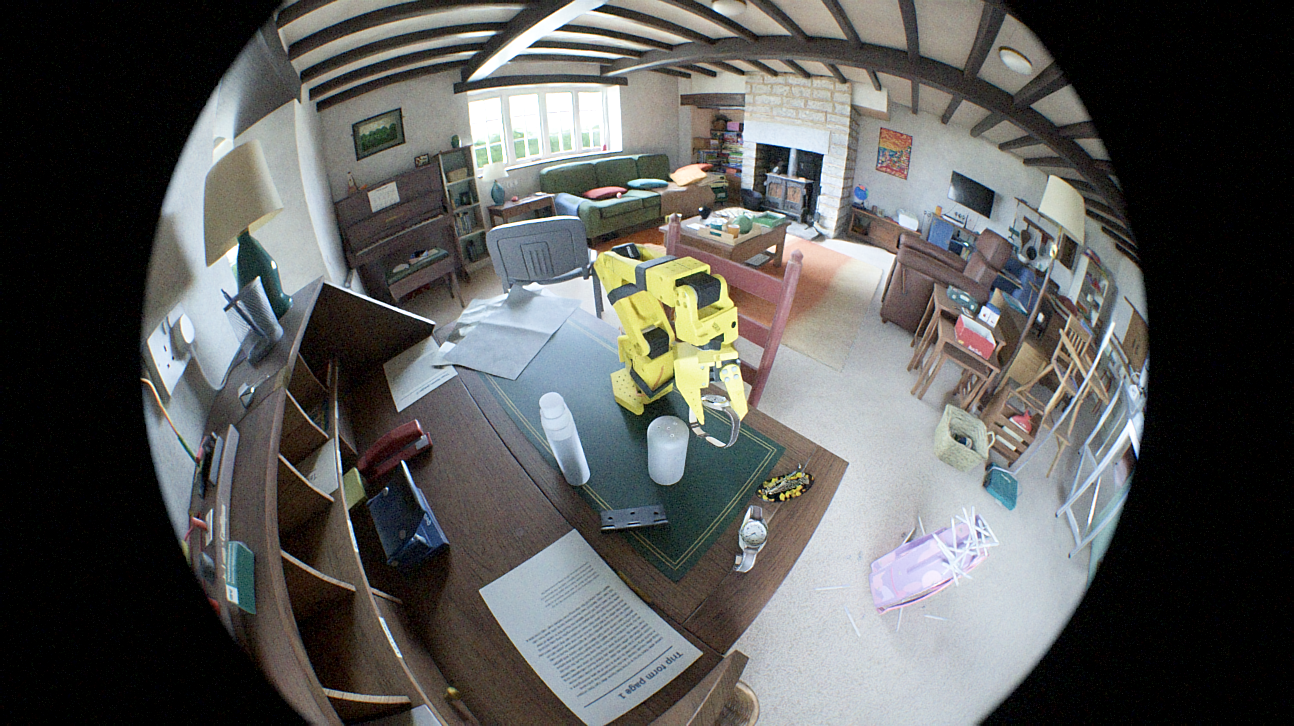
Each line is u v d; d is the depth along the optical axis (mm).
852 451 1202
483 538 314
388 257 2156
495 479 384
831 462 388
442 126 2119
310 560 166
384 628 146
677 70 3361
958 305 1261
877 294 2390
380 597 188
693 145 4363
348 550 202
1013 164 1407
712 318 296
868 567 777
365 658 104
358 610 148
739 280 725
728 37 1812
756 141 3590
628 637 231
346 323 496
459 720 99
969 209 2365
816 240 3493
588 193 3271
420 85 1690
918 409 1335
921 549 531
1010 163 1444
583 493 374
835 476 369
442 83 1837
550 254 1399
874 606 646
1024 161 1190
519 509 352
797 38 1384
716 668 192
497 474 391
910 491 979
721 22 1370
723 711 444
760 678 544
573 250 1417
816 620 672
